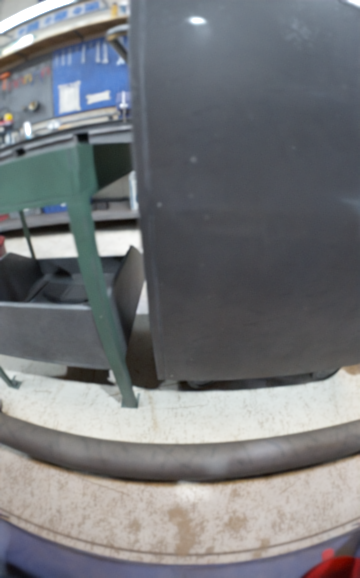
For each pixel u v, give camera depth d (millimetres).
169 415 644
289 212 342
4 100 1637
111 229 1994
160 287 427
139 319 1019
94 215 1779
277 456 436
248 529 339
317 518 321
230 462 439
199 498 427
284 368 554
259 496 414
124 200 2153
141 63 230
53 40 1262
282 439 474
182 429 604
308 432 481
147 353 857
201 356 527
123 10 1122
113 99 1775
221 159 306
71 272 940
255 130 279
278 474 459
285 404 646
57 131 1402
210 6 172
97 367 556
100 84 1679
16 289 766
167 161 310
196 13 181
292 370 560
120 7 1099
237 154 300
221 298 436
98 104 1795
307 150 287
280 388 699
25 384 704
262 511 377
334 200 324
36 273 903
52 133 1406
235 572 180
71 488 427
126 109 1316
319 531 286
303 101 246
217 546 308
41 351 540
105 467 437
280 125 271
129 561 196
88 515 369
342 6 124
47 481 430
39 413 615
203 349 514
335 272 397
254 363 540
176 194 337
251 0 158
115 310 525
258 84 241
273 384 716
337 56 191
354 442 419
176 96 258
